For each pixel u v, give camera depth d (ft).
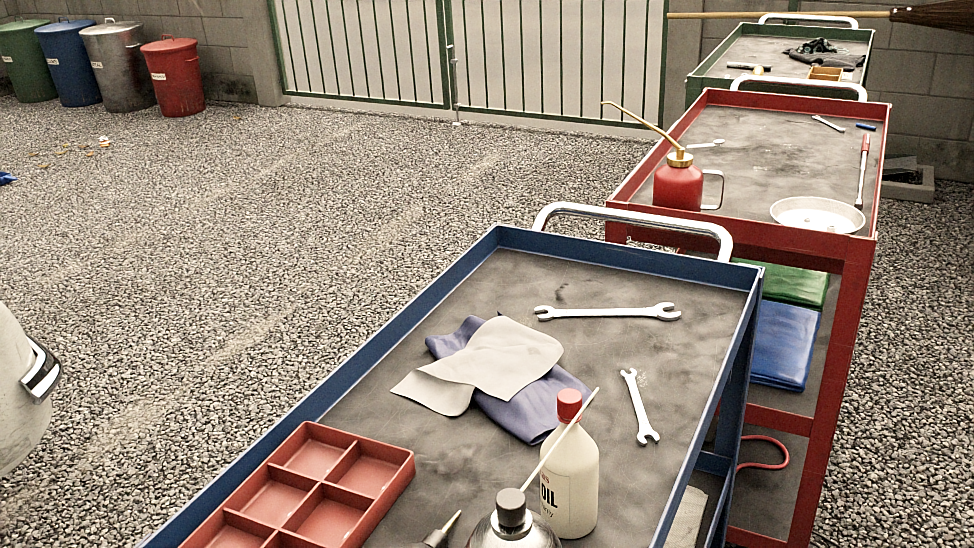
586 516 2.310
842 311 3.942
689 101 6.629
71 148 15.065
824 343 5.190
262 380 7.792
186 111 16.513
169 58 15.860
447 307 3.610
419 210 11.343
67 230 11.442
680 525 3.836
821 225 4.128
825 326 5.371
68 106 17.895
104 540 5.975
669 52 12.321
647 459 2.641
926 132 11.194
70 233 11.334
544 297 3.643
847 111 5.756
